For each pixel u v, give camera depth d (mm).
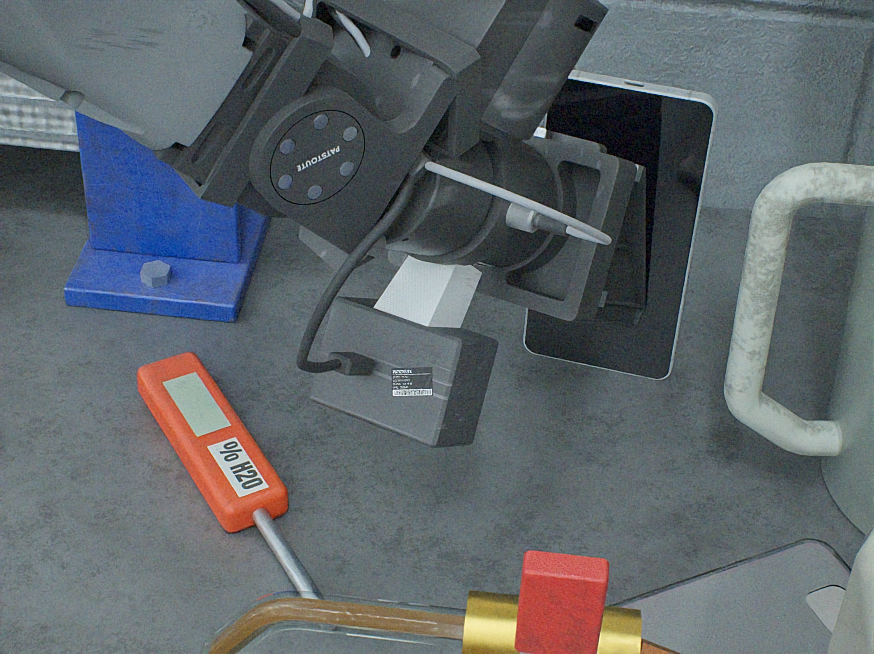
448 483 742
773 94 898
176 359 774
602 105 716
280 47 528
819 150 917
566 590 317
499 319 837
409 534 716
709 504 739
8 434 755
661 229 748
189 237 836
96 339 811
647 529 725
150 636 666
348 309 667
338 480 741
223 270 840
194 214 826
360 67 593
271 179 545
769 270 658
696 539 722
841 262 888
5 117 823
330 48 531
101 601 679
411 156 575
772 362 819
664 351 791
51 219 888
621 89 709
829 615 680
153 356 803
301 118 538
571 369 808
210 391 757
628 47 890
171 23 502
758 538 724
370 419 660
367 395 661
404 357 652
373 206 579
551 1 584
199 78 516
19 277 847
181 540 708
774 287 666
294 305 839
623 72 900
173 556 701
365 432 766
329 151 553
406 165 576
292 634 670
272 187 548
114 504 723
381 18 582
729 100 903
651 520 729
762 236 649
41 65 489
